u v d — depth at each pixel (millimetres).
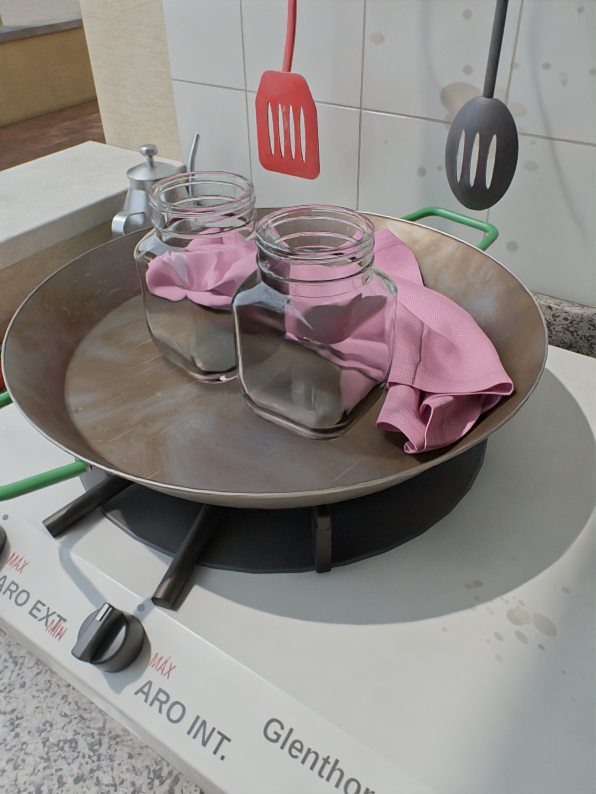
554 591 399
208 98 785
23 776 364
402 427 401
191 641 379
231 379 484
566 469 481
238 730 348
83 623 379
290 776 331
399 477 344
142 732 367
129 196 728
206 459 417
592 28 531
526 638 374
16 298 727
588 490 464
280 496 335
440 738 332
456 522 443
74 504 443
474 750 327
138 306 571
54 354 493
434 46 608
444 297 522
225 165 823
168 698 365
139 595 402
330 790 323
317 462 413
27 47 4544
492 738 331
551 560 417
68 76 4874
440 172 668
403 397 414
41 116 4776
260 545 430
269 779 332
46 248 730
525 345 461
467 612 388
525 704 344
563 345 674
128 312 563
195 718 356
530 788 313
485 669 360
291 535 436
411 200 702
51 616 409
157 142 880
